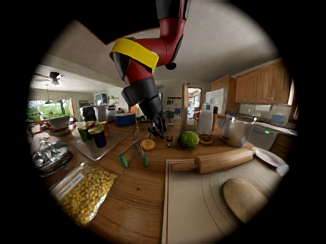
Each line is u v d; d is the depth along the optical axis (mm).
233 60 733
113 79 1943
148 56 100
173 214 58
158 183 128
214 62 1024
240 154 122
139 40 81
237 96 1090
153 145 294
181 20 57
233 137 229
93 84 1923
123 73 107
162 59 132
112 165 164
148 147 272
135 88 127
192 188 106
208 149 251
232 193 56
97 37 348
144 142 304
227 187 74
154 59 108
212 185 100
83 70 831
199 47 733
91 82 1696
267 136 361
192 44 702
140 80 122
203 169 123
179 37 92
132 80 119
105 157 190
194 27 400
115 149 250
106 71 1351
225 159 125
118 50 74
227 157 128
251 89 693
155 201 84
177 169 144
